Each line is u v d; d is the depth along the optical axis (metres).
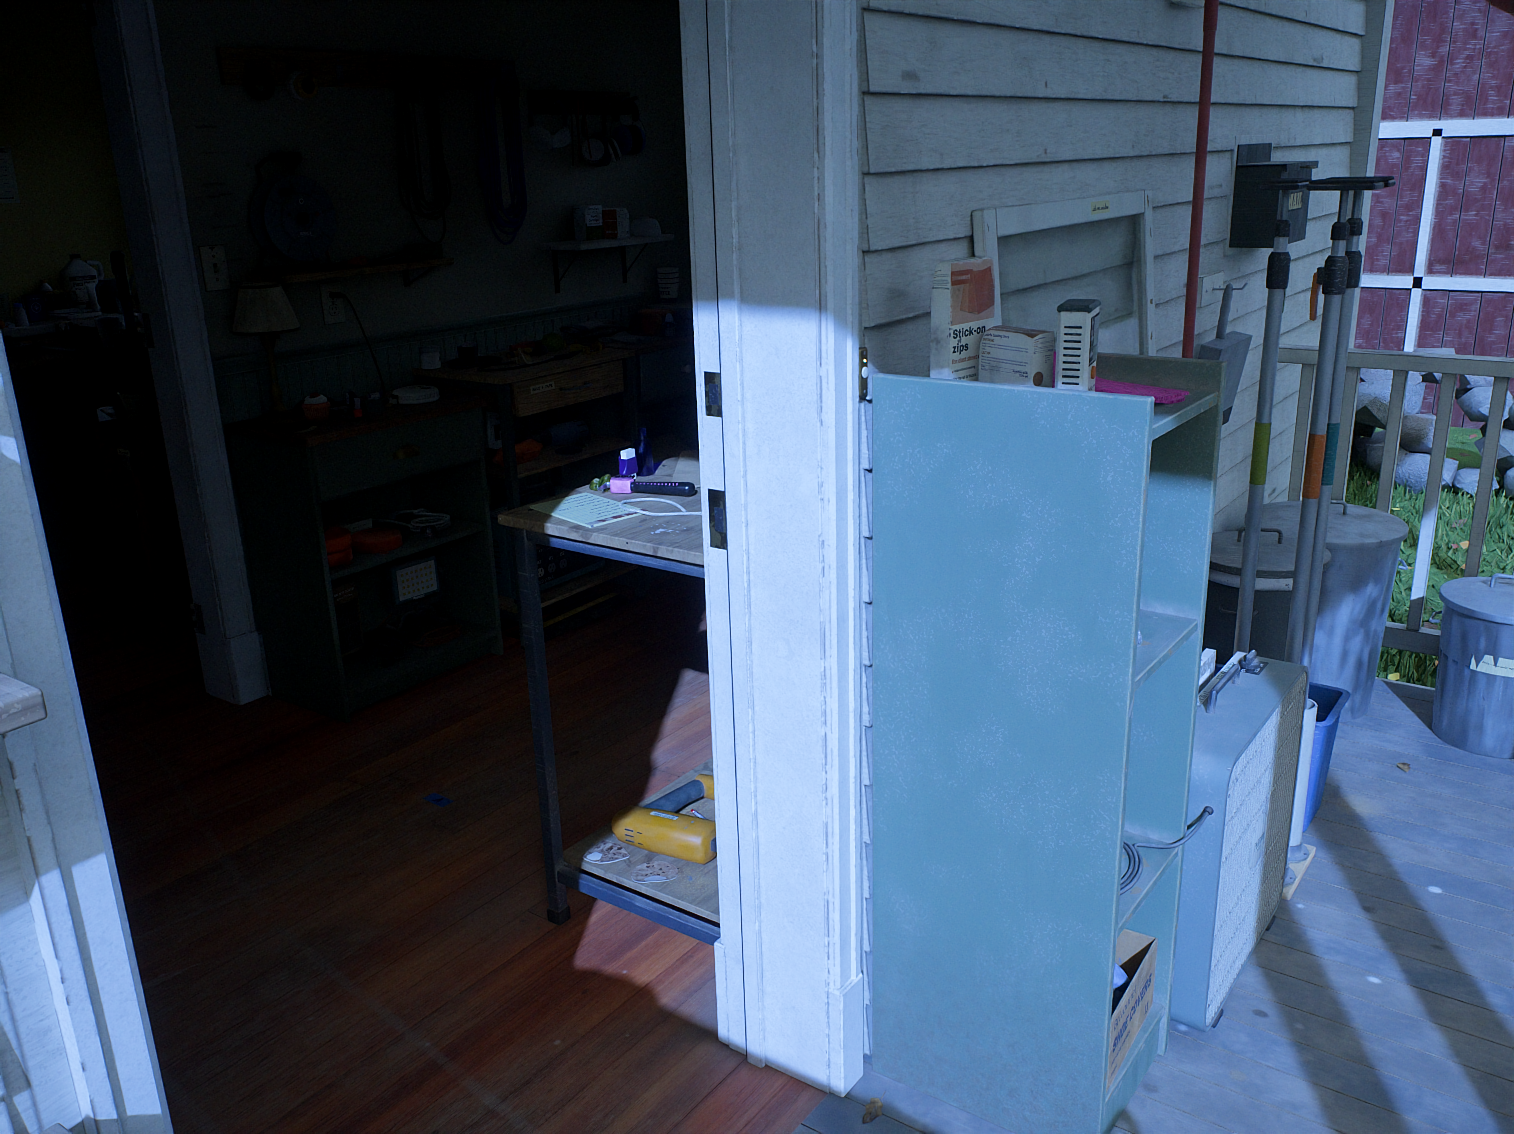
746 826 1.988
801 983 2.030
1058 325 1.627
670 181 4.782
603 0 4.350
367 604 3.879
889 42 1.695
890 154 1.736
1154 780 1.995
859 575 1.875
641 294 4.727
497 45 4.009
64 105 6.712
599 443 4.170
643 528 2.169
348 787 3.120
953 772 1.851
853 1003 2.028
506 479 3.784
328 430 3.281
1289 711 2.302
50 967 0.951
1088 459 1.597
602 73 4.402
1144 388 1.763
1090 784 1.723
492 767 3.200
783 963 2.041
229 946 2.501
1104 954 1.785
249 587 3.597
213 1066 2.170
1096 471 1.596
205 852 2.845
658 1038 2.206
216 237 3.350
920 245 1.858
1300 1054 2.121
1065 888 1.793
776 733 1.914
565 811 2.976
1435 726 3.218
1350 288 2.309
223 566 3.502
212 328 3.383
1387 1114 1.987
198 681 3.788
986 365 1.734
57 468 4.789
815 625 1.814
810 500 1.758
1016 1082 1.941
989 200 2.004
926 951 1.974
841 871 1.941
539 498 4.102
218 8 3.255
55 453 4.774
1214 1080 2.069
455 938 2.505
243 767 3.240
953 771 1.850
